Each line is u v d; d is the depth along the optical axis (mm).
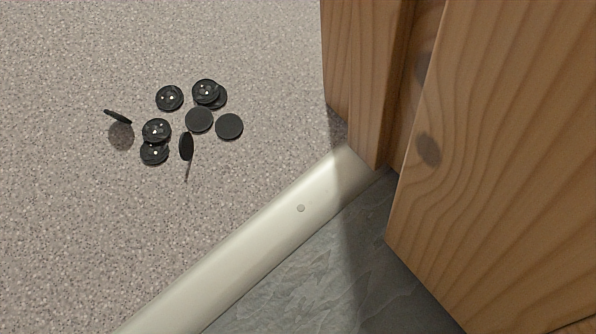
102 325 480
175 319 475
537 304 309
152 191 520
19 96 561
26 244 508
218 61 565
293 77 555
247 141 533
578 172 207
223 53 568
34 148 541
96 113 551
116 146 538
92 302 488
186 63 566
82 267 499
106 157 534
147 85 559
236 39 573
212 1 591
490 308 372
